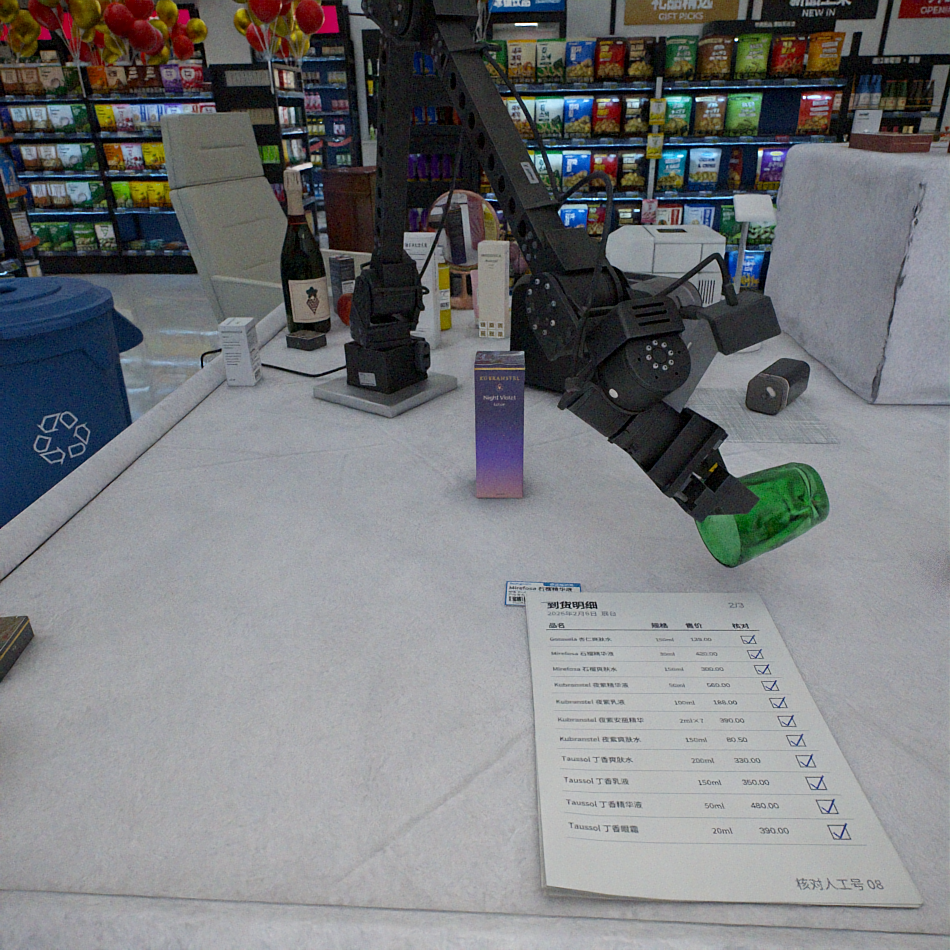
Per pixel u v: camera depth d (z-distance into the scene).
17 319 1.822
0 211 2.622
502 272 1.407
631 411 0.593
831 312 1.268
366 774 0.505
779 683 0.573
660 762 0.506
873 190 1.118
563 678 0.582
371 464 0.950
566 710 0.551
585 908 0.418
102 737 0.538
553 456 0.963
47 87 5.544
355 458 0.968
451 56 0.728
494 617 0.659
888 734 0.530
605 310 0.595
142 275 6.067
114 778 0.505
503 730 0.538
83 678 0.596
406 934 0.380
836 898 0.418
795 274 1.421
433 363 1.327
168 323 4.644
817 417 1.065
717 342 0.596
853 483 0.881
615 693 0.566
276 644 0.630
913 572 0.712
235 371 1.219
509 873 0.437
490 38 5.530
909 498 0.846
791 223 1.463
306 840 0.460
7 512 2.003
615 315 0.556
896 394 1.107
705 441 0.595
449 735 0.535
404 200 0.992
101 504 0.863
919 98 5.822
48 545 0.782
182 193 2.542
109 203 5.858
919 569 0.716
